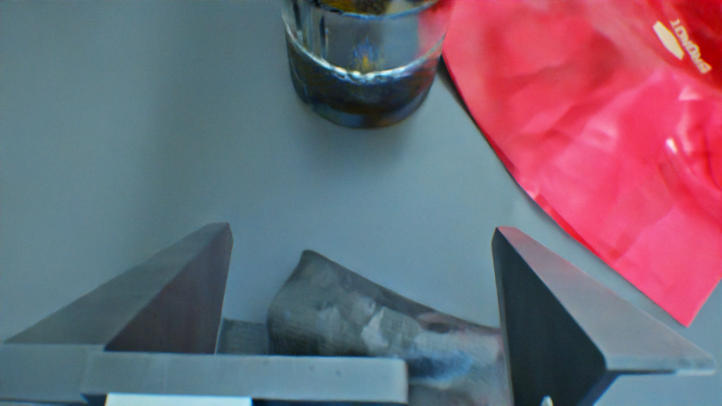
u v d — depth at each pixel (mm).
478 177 327
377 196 322
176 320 147
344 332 258
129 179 321
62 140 327
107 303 127
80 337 110
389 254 311
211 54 349
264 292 302
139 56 347
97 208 314
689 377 293
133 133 330
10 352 106
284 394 97
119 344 113
